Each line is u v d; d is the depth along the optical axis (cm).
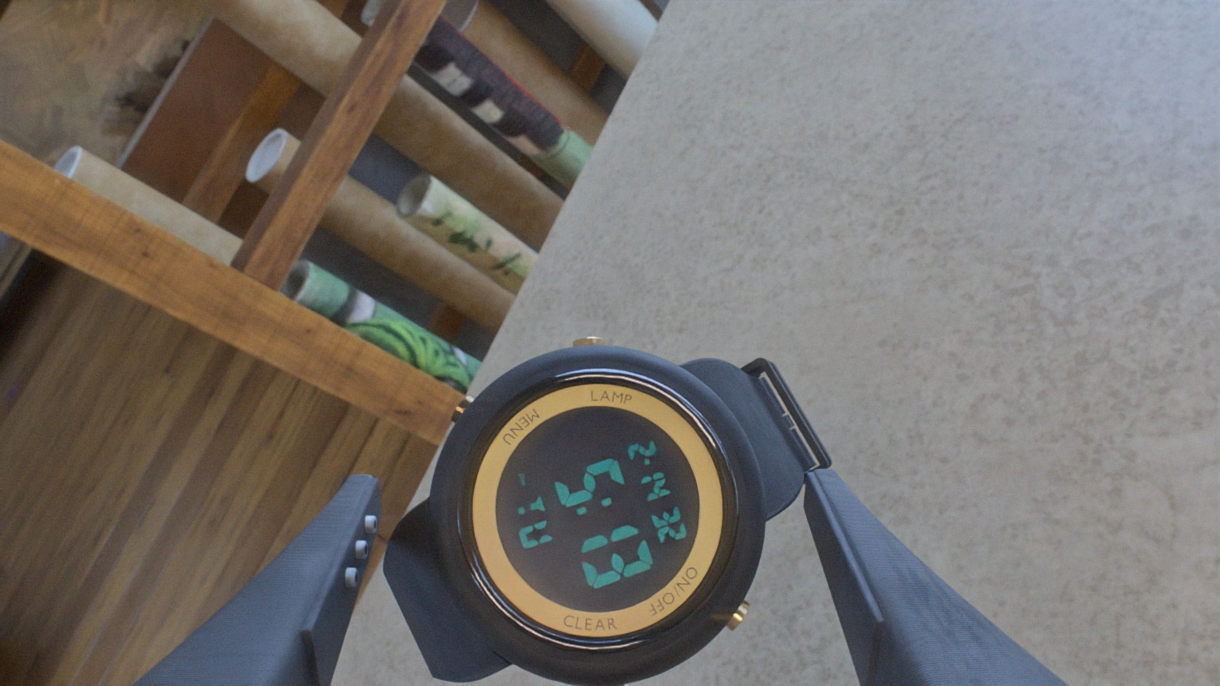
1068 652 38.2
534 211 140.7
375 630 66.1
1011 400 44.4
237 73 135.6
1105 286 43.9
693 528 13.8
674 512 13.8
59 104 126.9
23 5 122.6
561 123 128.7
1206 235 42.0
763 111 64.4
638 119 73.1
